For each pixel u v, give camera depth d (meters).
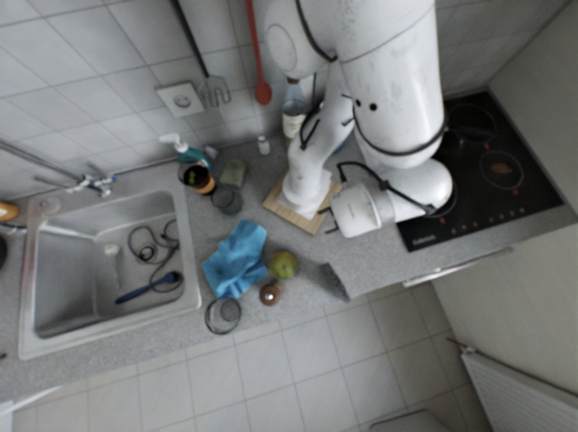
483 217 0.632
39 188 0.644
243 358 1.315
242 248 0.582
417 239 0.612
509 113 0.748
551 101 0.633
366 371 1.297
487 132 0.576
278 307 0.563
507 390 0.959
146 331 0.544
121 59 0.389
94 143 0.548
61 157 0.559
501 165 0.683
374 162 0.308
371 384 1.277
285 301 0.567
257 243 0.586
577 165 0.615
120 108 0.479
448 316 1.371
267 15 0.194
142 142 0.592
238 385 1.273
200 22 0.371
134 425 1.211
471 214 0.635
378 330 1.364
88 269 0.733
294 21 0.180
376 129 0.202
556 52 0.594
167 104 0.493
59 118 0.459
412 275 0.588
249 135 0.693
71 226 0.695
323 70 0.537
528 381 0.877
